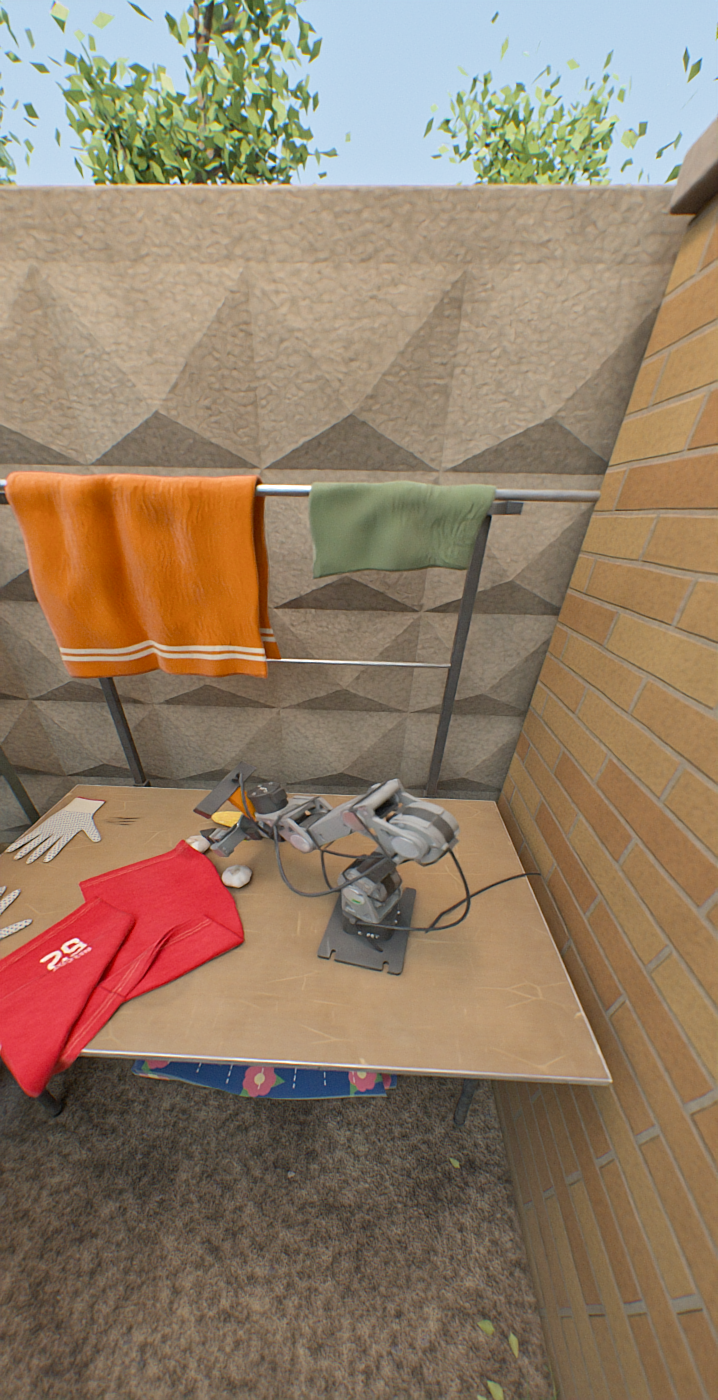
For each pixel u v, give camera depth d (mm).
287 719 1085
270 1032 594
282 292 634
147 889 808
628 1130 563
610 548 686
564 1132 721
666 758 534
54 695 1067
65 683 1022
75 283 639
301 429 722
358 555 610
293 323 648
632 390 681
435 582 871
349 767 1136
